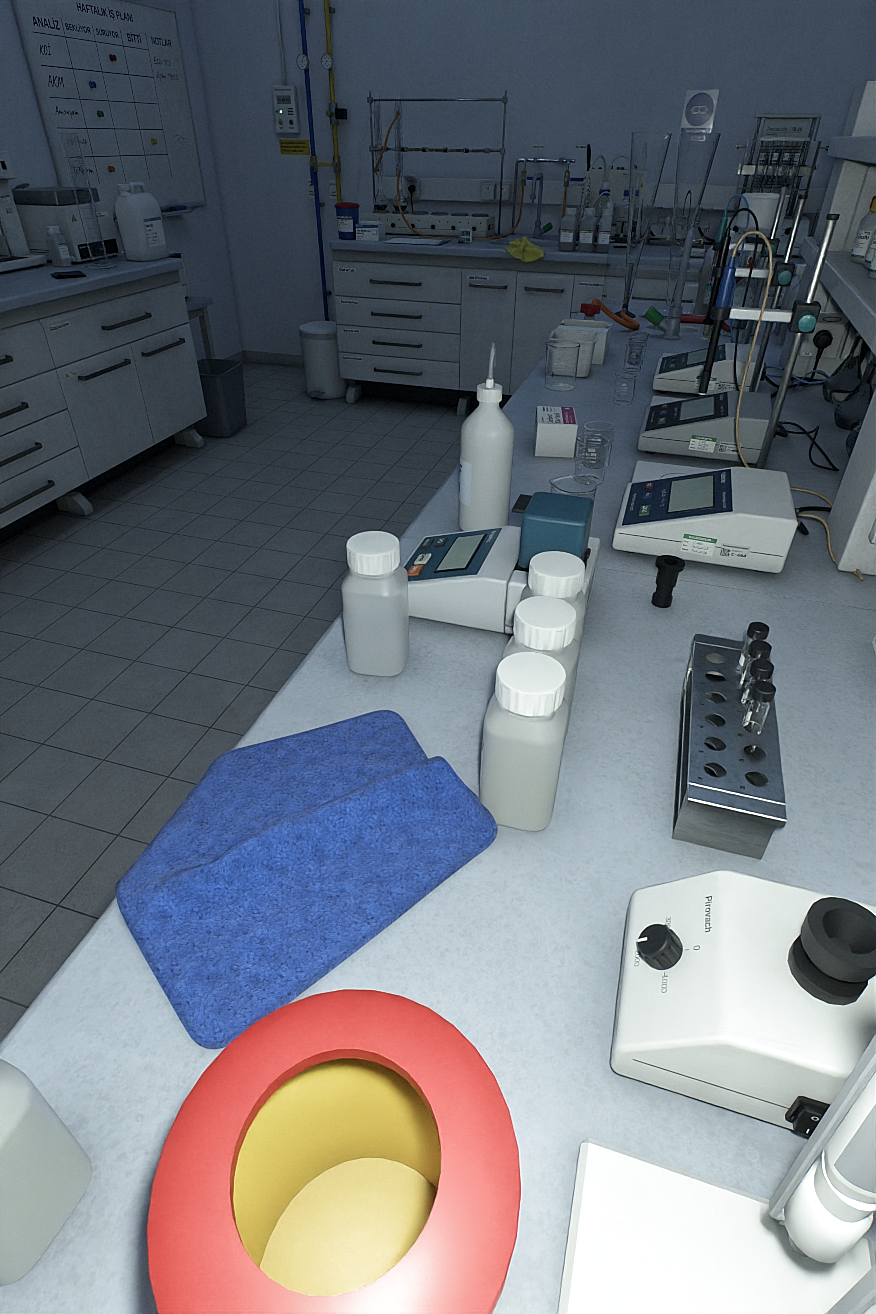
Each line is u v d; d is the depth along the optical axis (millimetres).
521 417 1448
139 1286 353
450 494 1135
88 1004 467
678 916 451
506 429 932
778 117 3402
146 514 3096
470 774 638
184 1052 443
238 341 5059
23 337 2561
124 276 2920
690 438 1238
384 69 3927
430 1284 228
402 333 4014
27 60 3141
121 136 3708
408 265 3810
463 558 827
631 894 538
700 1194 374
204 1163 255
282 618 2442
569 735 681
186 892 520
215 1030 450
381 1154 394
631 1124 413
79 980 480
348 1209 377
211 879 526
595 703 719
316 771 633
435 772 613
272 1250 363
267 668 2213
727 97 3564
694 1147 404
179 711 2045
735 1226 363
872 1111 222
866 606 874
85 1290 352
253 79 4145
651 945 427
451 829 582
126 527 2992
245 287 4867
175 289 3276
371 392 4481
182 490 3307
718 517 901
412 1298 226
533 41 3668
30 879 1582
